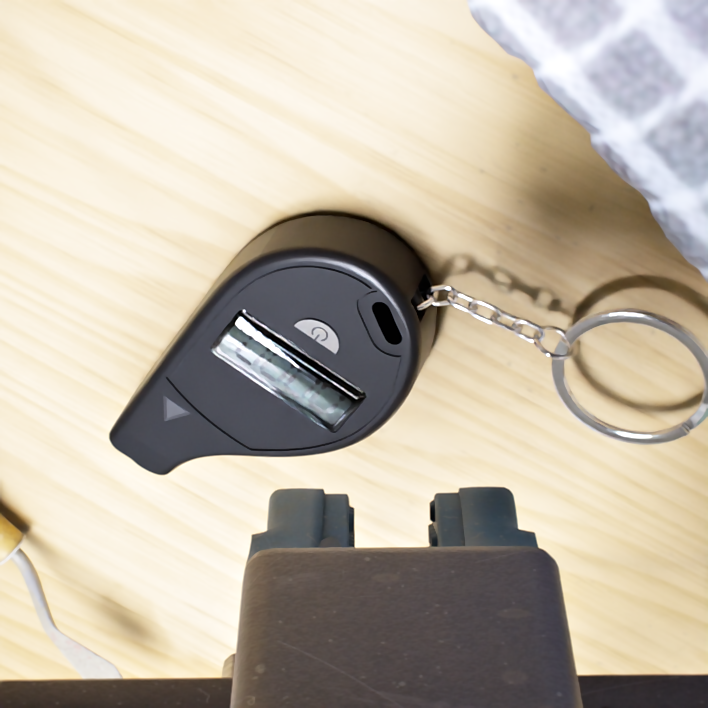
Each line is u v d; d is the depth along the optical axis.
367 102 0.326
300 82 0.327
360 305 0.333
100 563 0.415
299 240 0.334
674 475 0.352
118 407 0.386
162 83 0.336
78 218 0.360
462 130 0.323
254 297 0.340
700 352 0.325
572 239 0.329
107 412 0.388
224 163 0.342
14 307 0.378
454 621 0.187
